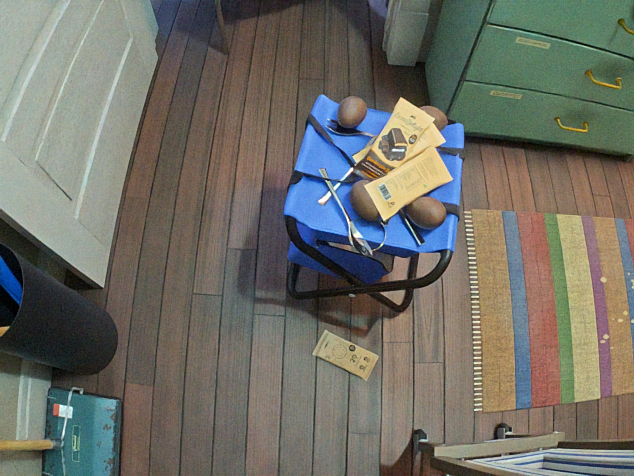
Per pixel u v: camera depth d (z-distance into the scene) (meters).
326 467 1.029
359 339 1.152
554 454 0.674
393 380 1.112
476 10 0.936
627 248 1.237
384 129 0.850
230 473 1.020
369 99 1.434
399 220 0.861
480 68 1.037
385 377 1.115
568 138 1.265
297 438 1.057
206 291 1.198
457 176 0.868
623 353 1.109
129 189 1.311
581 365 1.104
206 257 1.233
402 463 1.030
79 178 1.041
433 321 1.168
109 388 1.093
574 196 1.312
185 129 1.390
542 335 1.141
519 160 1.357
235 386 1.105
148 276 1.211
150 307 1.179
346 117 0.888
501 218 1.273
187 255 1.235
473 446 0.781
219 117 1.406
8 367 0.913
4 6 0.613
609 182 1.336
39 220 0.845
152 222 1.271
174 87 1.456
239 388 1.104
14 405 0.917
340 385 1.108
